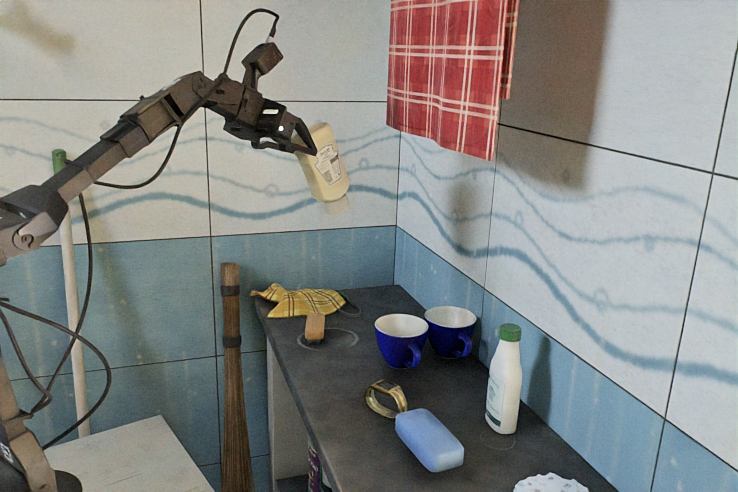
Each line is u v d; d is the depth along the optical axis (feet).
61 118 4.162
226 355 4.812
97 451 3.391
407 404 3.424
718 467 2.282
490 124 2.575
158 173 2.698
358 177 4.948
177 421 5.060
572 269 3.010
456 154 4.071
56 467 3.254
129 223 4.495
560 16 2.967
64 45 4.045
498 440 3.131
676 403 2.450
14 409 2.429
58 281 4.455
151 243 4.585
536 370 3.361
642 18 2.483
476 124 2.677
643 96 2.505
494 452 3.036
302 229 4.925
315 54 4.567
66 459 3.318
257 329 5.050
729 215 2.167
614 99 2.662
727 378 2.220
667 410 2.502
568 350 3.087
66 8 3.990
